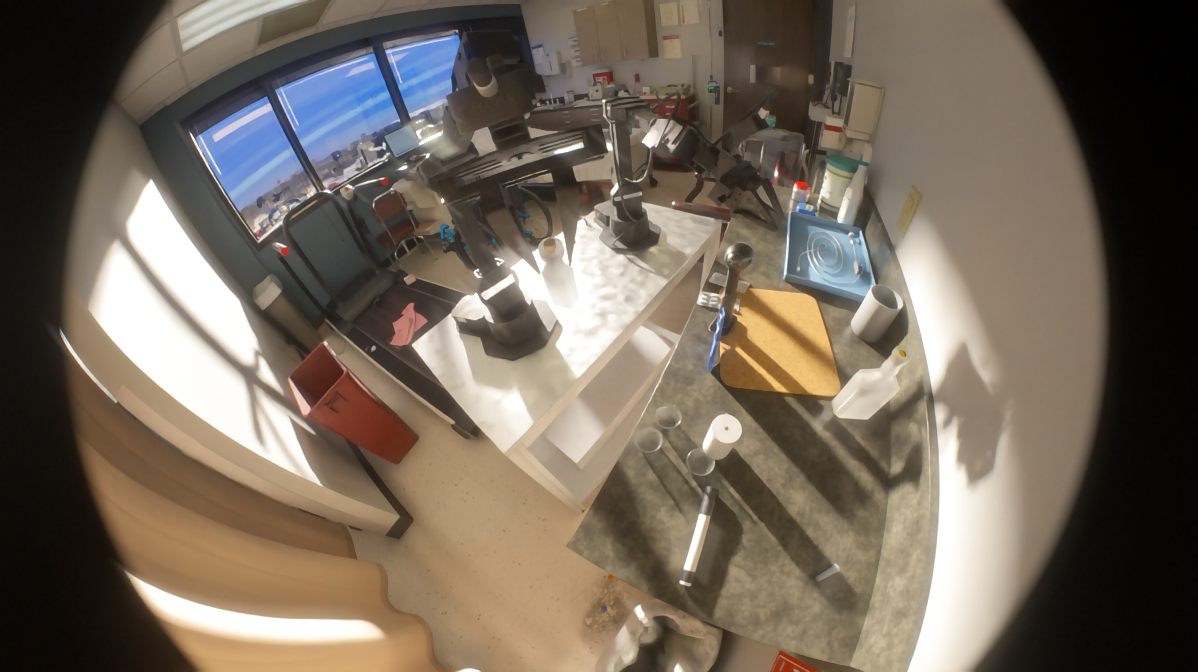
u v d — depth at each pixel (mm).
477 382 668
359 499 930
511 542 1081
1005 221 171
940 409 265
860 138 718
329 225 2361
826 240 733
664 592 301
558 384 631
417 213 2903
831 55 1345
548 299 831
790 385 468
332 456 1070
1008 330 162
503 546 1071
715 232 969
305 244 2204
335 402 1024
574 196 238
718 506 366
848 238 725
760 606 259
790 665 248
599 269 889
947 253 312
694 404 488
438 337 800
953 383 251
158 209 688
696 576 307
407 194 2454
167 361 390
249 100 1322
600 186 2910
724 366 524
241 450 523
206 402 482
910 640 112
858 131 708
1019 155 124
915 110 400
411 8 1997
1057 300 87
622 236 947
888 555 230
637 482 415
